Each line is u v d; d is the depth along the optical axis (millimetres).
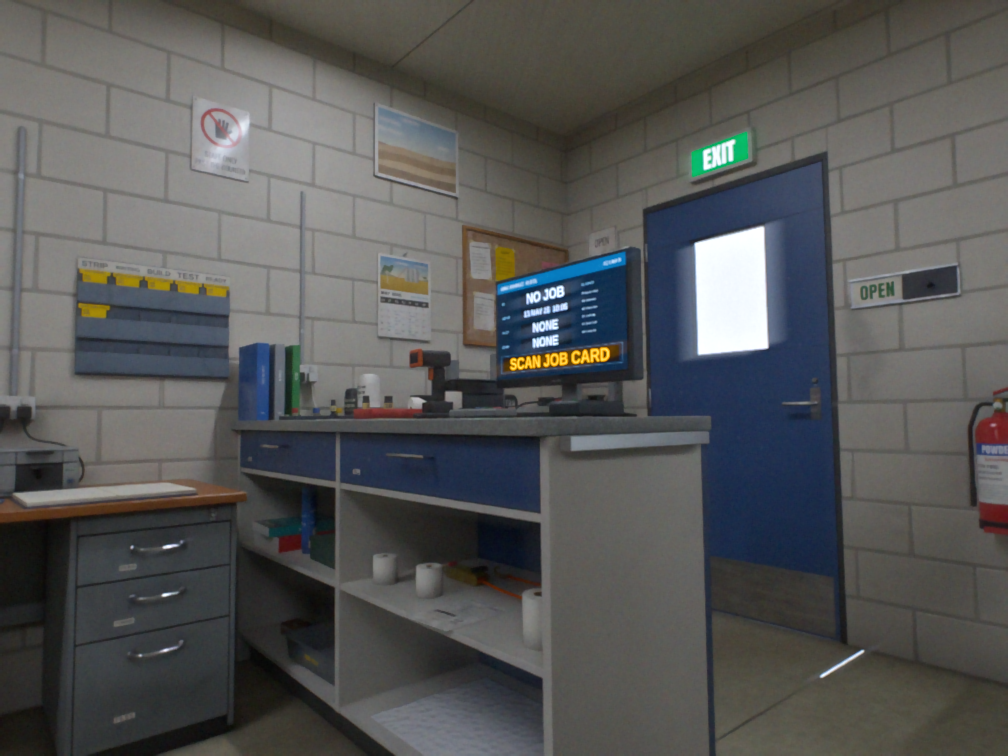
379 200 3085
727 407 3079
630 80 3311
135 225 2399
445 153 3337
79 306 2258
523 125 3735
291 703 2143
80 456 2251
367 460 1761
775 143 2935
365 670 1911
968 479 2336
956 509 2362
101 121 2345
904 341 2507
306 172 2850
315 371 2793
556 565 1220
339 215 2943
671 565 1455
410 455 1515
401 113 3173
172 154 2495
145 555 1810
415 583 1865
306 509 2299
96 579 1731
